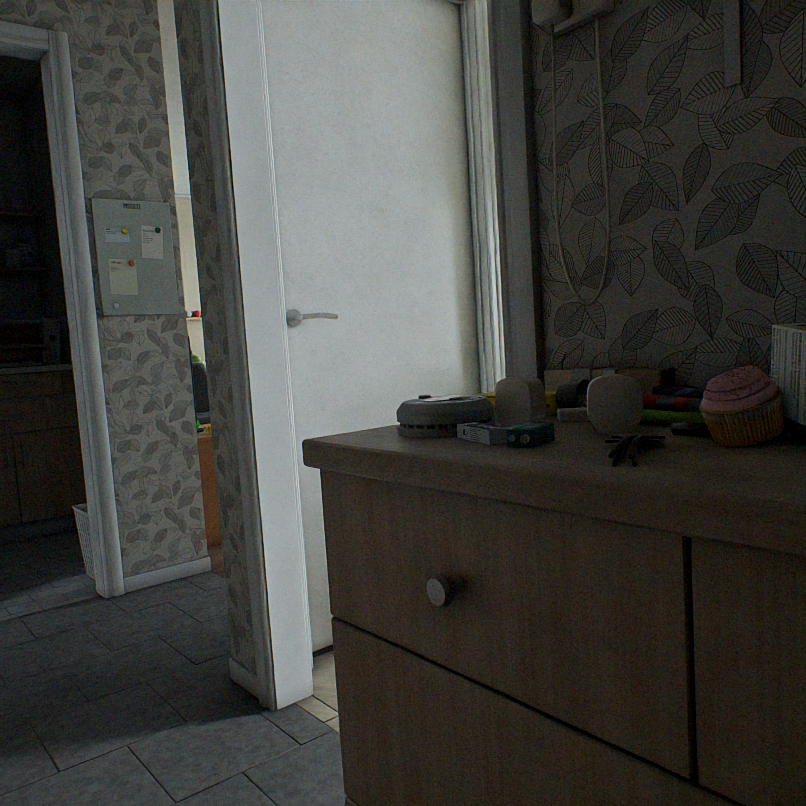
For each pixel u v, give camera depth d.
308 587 2.145
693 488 0.444
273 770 1.593
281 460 1.838
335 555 0.801
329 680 1.999
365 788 0.804
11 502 3.704
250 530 1.830
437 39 2.391
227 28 1.711
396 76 2.290
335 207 2.162
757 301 0.809
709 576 0.458
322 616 2.180
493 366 2.517
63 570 3.207
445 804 0.695
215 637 2.350
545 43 0.993
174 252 2.933
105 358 2.778
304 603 1.899
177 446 2.967
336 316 2.110
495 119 1.060
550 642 0.568
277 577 1.842
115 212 2.776
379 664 0.756
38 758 1.704
